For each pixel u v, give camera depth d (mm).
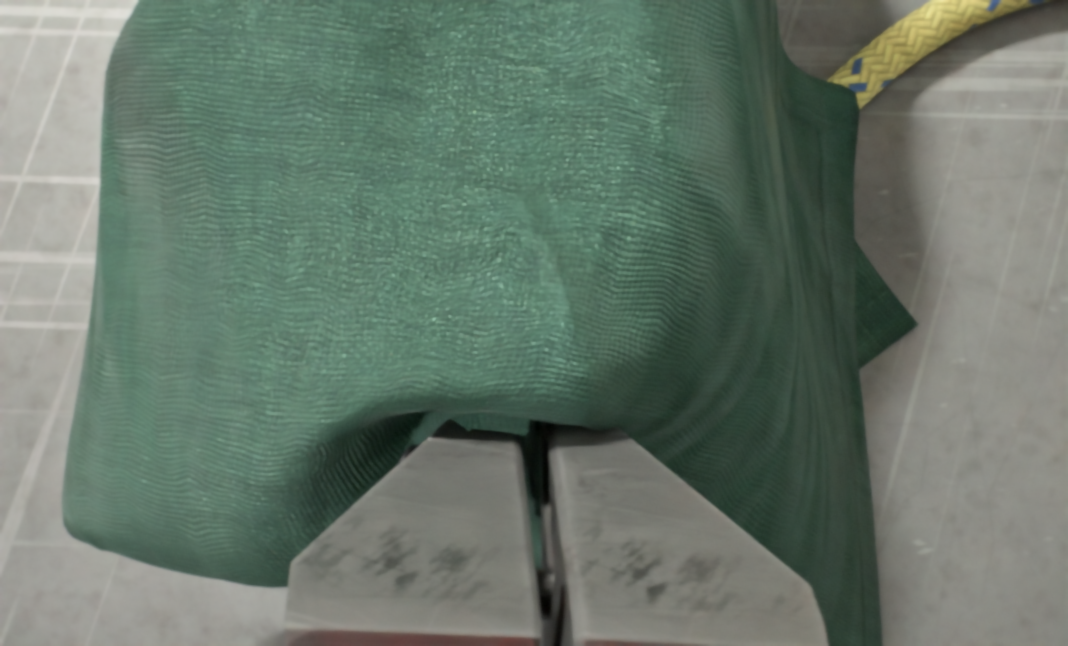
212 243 277
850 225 375
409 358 260
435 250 264
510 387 260
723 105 273
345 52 268
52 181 389
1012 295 375
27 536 373
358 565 232
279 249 271
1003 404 370
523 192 264
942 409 371
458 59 267
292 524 273
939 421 370
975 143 382
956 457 369
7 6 398
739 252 278
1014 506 366
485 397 260
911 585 364
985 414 370
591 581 233
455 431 266
